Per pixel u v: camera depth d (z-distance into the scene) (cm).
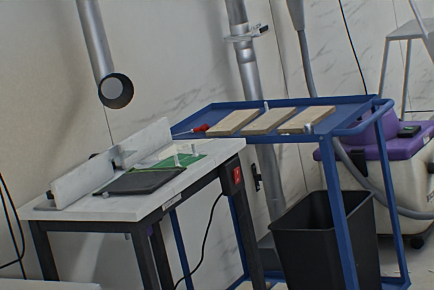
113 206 323.8
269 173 461.0
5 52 348.5
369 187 471.1
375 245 407.3
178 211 423.3
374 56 567.3
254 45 471.4
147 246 322.6
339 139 493.6
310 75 486.7
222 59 450.7
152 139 368.4
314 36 515.1
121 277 394.1
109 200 330.0
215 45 446.7
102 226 327.1
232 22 444.5
